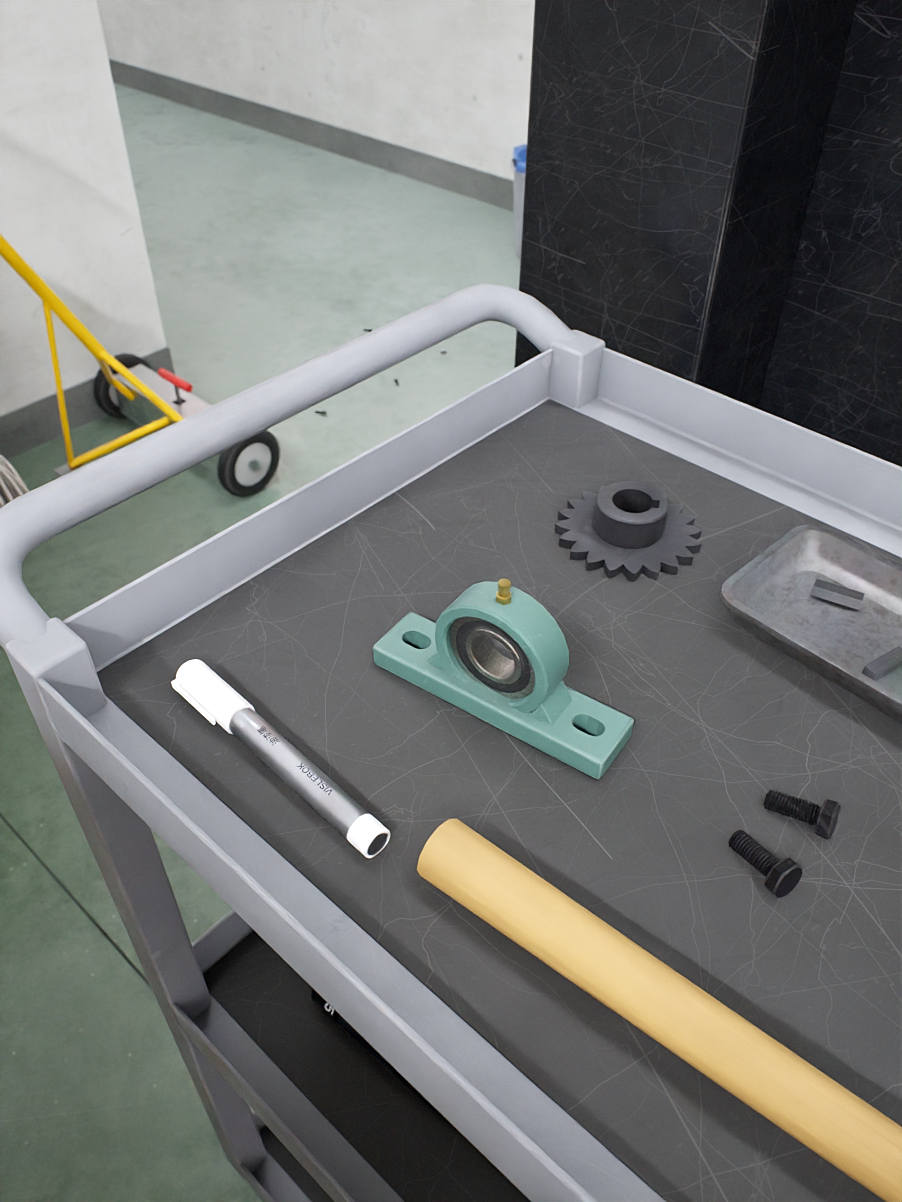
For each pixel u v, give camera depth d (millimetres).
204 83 3955
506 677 476
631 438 687
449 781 462
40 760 1482
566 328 708
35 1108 1105
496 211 3196
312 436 2167
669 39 640
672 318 749
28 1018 1183
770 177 699
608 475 652
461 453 671
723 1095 355
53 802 1424
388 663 511
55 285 1994
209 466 2007
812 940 401
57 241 1953
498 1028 373
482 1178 635
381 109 3368
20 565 496
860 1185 332
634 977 361
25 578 1800
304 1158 621
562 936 374
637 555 579
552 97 724
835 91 715
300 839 437
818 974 390
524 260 821
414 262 2882
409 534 603
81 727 440
